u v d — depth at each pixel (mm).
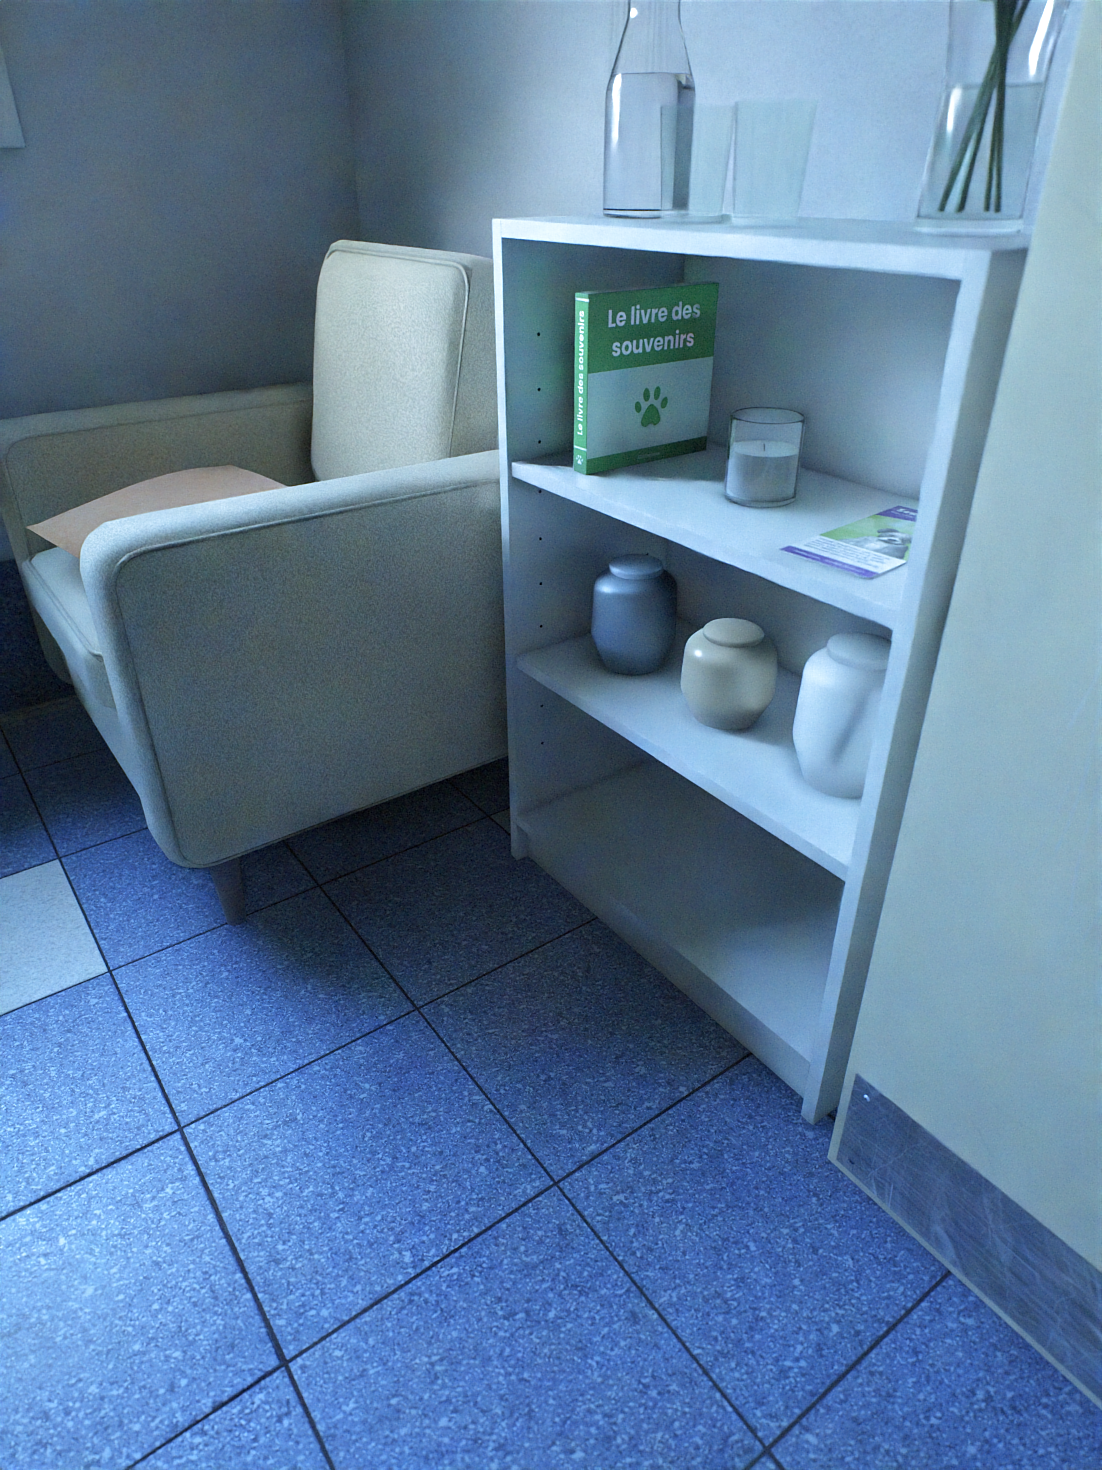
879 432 1078
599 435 1139
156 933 1377
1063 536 637
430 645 1324
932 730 769
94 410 1605
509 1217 1003
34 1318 916
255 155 1795
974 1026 825
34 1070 1168
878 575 867
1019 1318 884
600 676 1286
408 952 1342
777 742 1137
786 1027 1109
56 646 1673
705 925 1259
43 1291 938
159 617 1087
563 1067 1170
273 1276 950
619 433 1155
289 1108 1120
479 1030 1220
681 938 1238
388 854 1534
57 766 1763
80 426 1561
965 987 820
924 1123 911
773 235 797
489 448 1427
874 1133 973
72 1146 1077
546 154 1439
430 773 1422
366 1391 861
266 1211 1010
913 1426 835
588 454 1141
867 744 982
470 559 1304
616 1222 998
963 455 723
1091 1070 743
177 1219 1002
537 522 1269
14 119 1543
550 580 1323
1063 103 561
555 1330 905
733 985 1167
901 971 876
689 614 1435
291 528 1148
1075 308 589
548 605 1339
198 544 1092
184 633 1109
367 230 1940
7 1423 840
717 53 1143
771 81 1095
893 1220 999
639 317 1103
